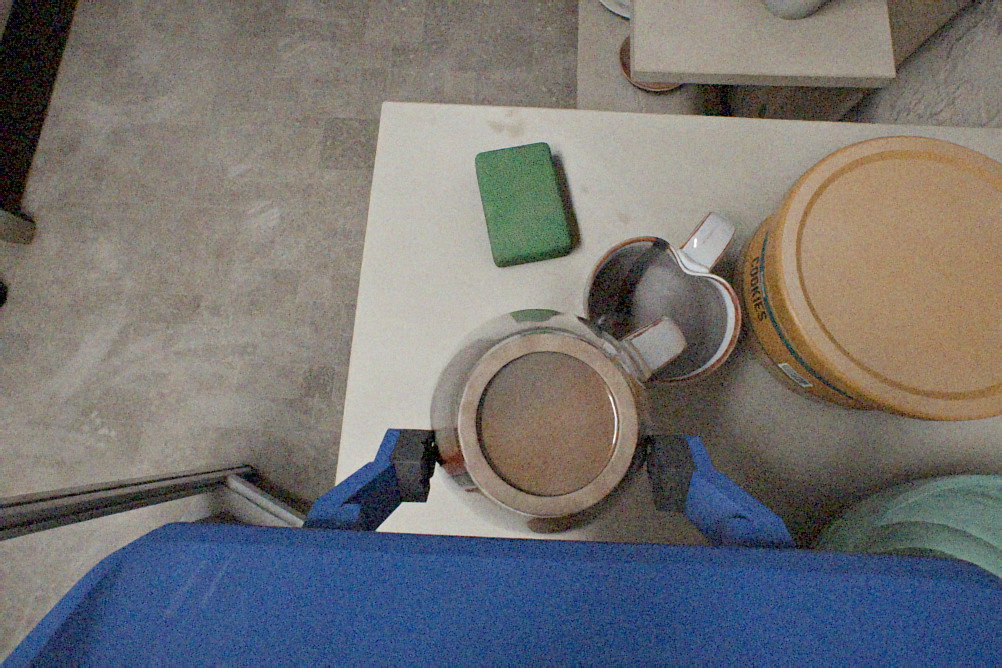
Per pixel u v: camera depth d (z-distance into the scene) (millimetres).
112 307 1310
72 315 1306
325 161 1396
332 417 1239
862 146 307
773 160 393
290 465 1215
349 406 355
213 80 1459
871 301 288
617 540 333
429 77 1452
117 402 1254
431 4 1509
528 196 358
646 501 338
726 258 375
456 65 1460
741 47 448
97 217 1367
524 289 372
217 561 106
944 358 280
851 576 97
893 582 96
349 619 94
